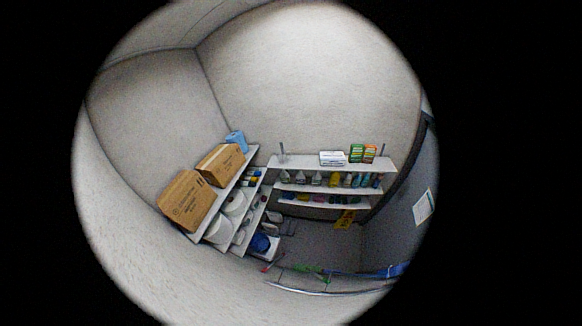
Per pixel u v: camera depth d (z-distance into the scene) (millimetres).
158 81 415
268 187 1469
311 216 1704
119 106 234
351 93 448
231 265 426
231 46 508
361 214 1128
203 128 833
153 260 99
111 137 231
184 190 483
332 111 605
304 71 506
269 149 1096
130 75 216
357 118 531
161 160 546
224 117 1034
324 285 330
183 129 674
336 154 725
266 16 266
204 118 830
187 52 507
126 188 280
